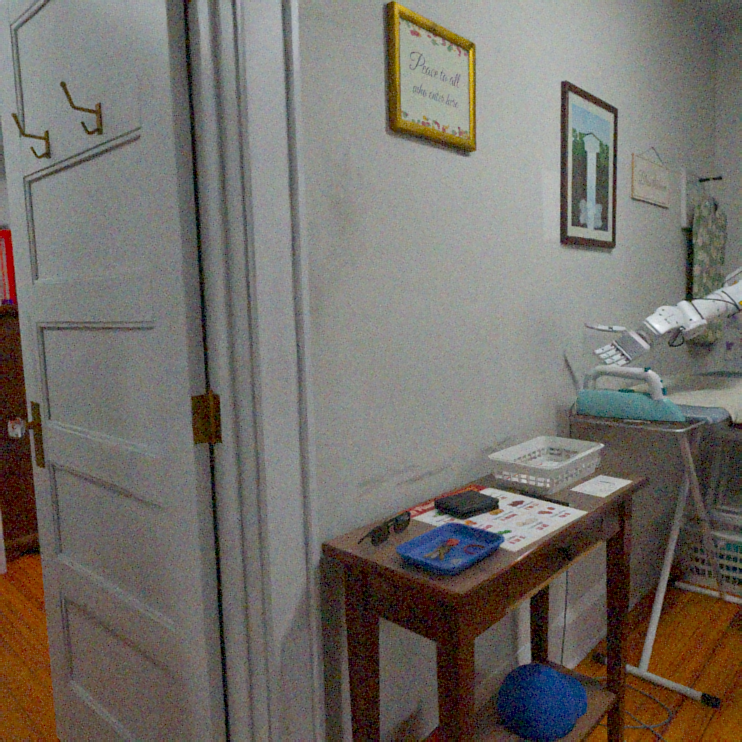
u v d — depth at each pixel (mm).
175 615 1199
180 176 1049
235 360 1048
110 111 1171
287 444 1065
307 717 1136
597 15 1917
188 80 1152
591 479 1467
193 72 1059
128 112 1127
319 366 1134
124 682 1415
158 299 1123
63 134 1316
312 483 1097
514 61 1574
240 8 952
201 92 1039
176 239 1063
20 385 2986
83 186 1302
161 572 1243
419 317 1344
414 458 1358
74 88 1284
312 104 1088
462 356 1474
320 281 1125
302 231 1049
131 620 1333
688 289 2753
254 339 1012
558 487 1385
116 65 1160
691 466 1962
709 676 1936
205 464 1117
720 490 2952
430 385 1387
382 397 1268
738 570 2439
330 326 1149
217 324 1054
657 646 2109
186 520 1135
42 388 1546
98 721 1514
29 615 2449
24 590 2671
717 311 1822
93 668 1529
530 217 1677
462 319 1465
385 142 1233
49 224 1438
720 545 2940
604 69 1976
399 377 1305
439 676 995
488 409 1572
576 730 1403
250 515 1063
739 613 2311
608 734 1553
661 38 2337
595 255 2002
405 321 1310
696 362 2905
